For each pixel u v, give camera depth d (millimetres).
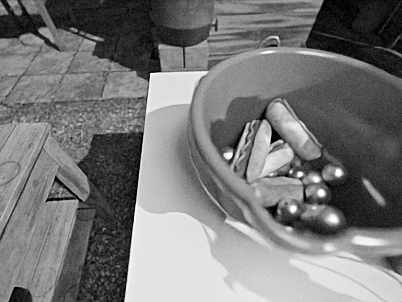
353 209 342
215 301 343
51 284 855
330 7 3380
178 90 686
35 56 2375
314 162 470
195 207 441
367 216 295
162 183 476
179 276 364
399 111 313
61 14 3115
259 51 365
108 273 1075
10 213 498
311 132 451
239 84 388
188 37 1654
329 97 395
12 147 598
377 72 330
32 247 940
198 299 344
